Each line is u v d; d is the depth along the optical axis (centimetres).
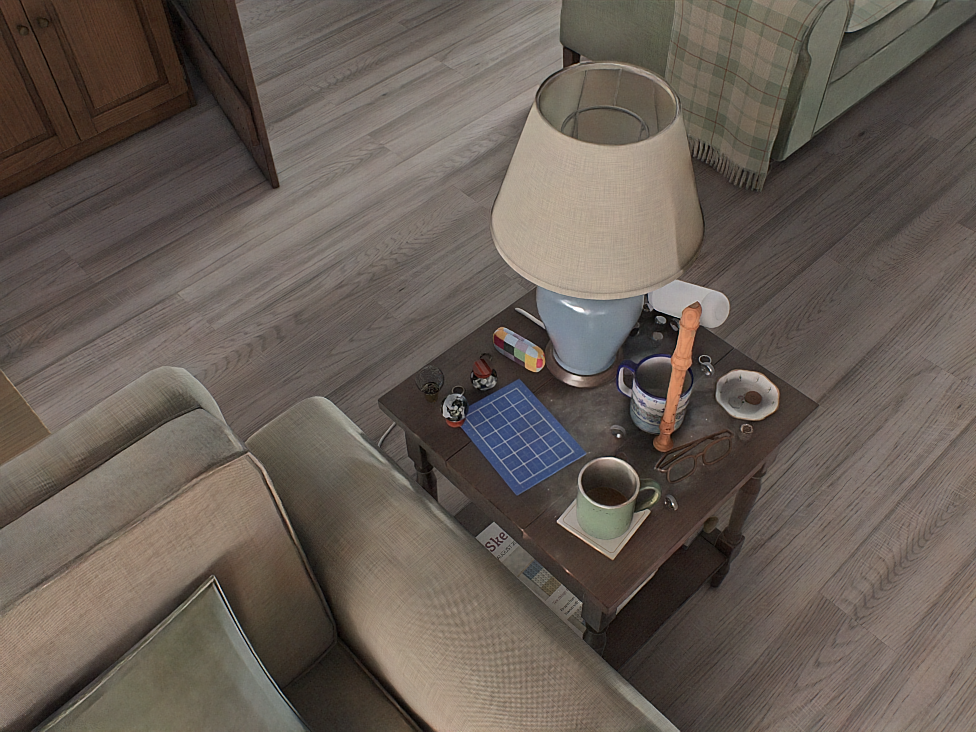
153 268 263.3
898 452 220.0
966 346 240.5
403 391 153.9
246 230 272.8
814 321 246.7
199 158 294.6
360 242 268.8
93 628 107.3
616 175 115.0
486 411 150.6
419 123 304.6
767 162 262.4
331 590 137.6
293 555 127.8
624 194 116.5
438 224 273.2
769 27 236.5
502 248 129.8
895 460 218.5
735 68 252.5
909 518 208.7
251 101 259.2
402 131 302.0
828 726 179.9
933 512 209.5
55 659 105.4
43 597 102.2
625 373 154.3
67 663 106.8
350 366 239.3
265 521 120.4
